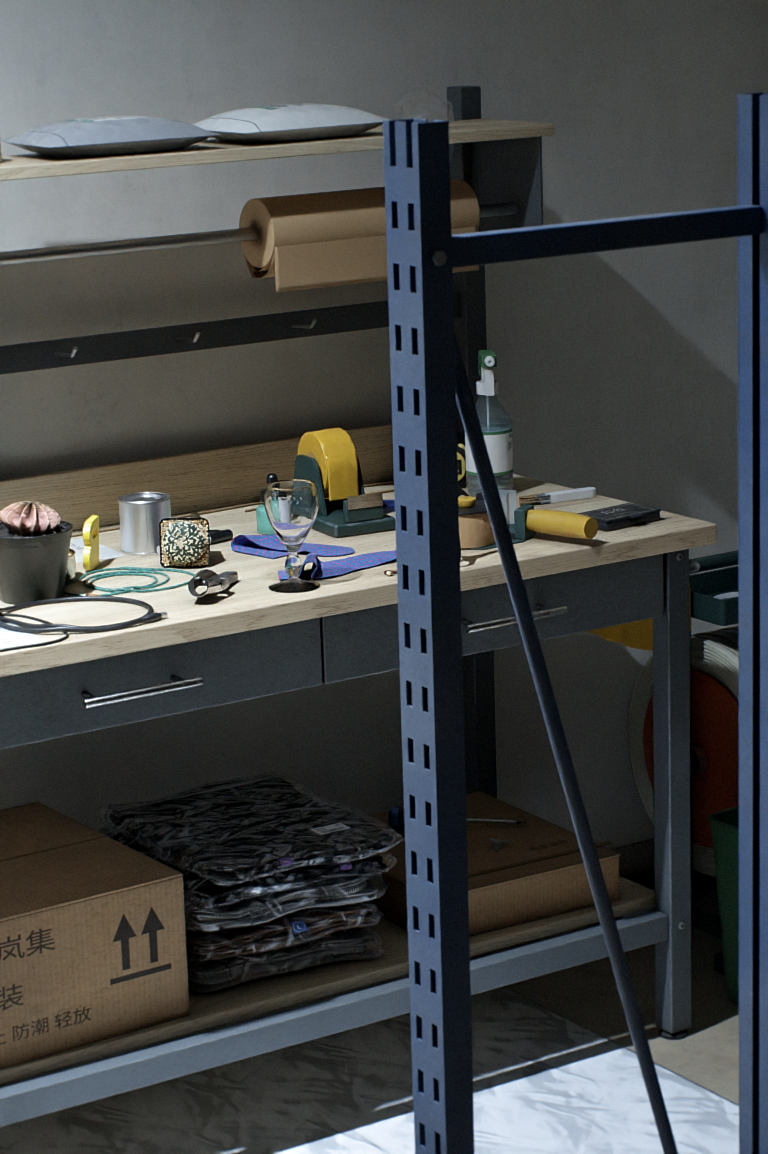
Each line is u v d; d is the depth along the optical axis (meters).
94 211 4.026
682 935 4.129
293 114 3.900
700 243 4.659
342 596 3.635
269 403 4.248
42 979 3.596
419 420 2.228
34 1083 3.578
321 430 4.045
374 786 4.486
